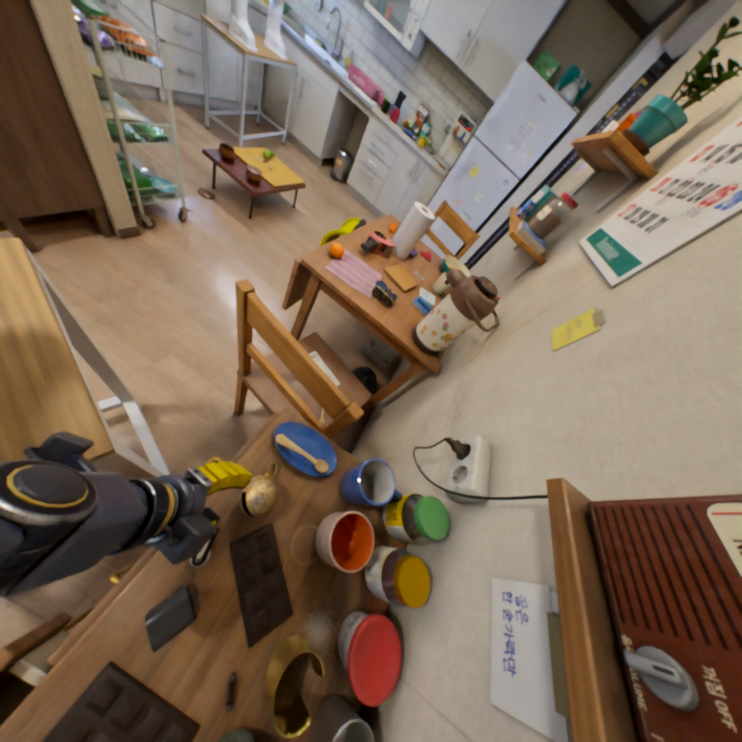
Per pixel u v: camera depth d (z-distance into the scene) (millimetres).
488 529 370
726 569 142
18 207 982
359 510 472
